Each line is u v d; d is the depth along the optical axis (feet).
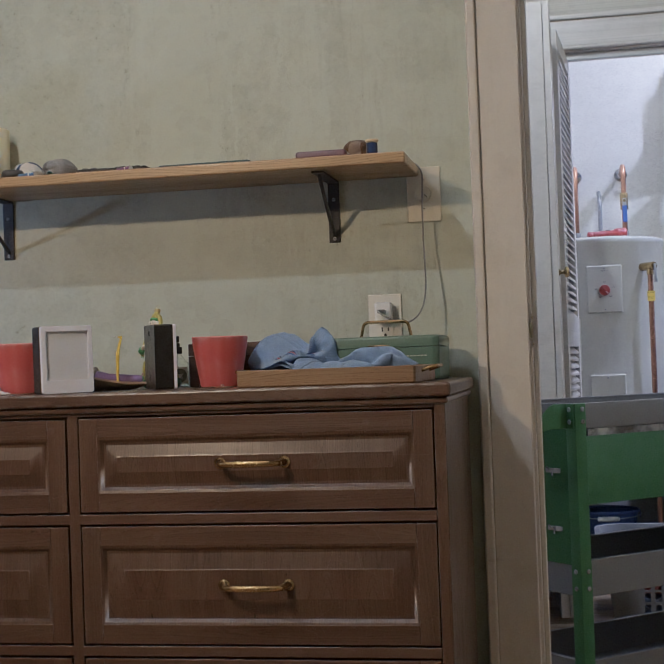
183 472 7.529
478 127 8.746
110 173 8.592
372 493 7.312
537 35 13.114
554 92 14.535
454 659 7.220
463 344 8.820
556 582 10.573
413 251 8.896
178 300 9.207
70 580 7.657
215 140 9.175
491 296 8.734
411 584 7.287
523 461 8.676
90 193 9.158
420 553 7.254
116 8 9.331
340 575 7.342
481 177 8.763
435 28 8.892
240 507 7.455
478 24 8.781
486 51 8.768
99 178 8.606
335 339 8.289
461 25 8.858
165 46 9.256
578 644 10.303
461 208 8.838
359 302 8.961
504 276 8.720
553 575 10.603
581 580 10.260
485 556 8.769
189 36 9.224
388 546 7.300
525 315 8.689
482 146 8.762
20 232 9.442
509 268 8.715
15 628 7.703
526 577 8.660
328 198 9.001
